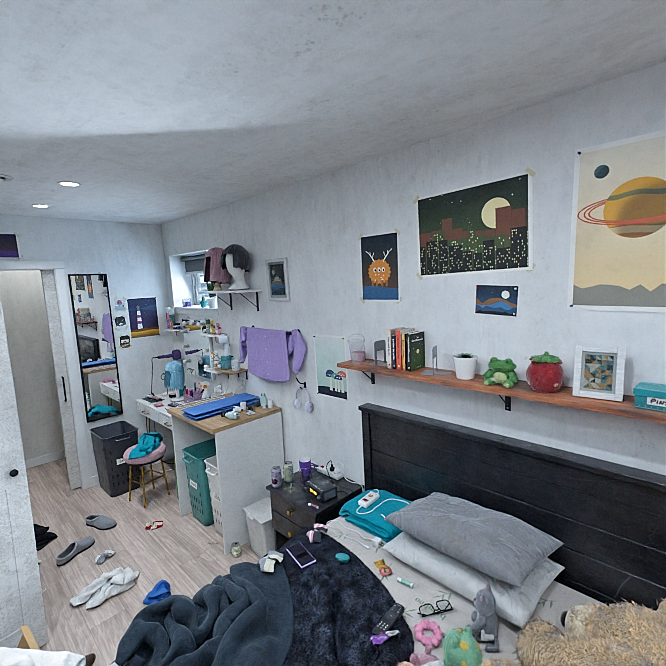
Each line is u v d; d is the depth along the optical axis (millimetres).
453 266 1957
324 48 1153
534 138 1646
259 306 3158
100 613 2399
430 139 1965
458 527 1631
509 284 1782
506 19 1072
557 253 1635
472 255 1883
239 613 1447
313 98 1461
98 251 3855
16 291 4266
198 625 1477
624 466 1549
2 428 2014
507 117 1708
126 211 3443
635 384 1509
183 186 2659
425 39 1137
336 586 1656
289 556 1849
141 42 1092
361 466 2574
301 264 2745
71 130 1666
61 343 3727
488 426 1933
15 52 1123
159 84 1316
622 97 1439
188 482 3268
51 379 4516
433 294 2054
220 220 3405
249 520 2804
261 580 1672
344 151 2082
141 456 3409
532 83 1444
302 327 2819
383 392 2368
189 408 3056
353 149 2057
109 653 2140
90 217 3661
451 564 1633
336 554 1804
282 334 2843
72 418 3821
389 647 1312
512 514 1835
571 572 1690
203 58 1177
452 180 1910
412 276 2130
